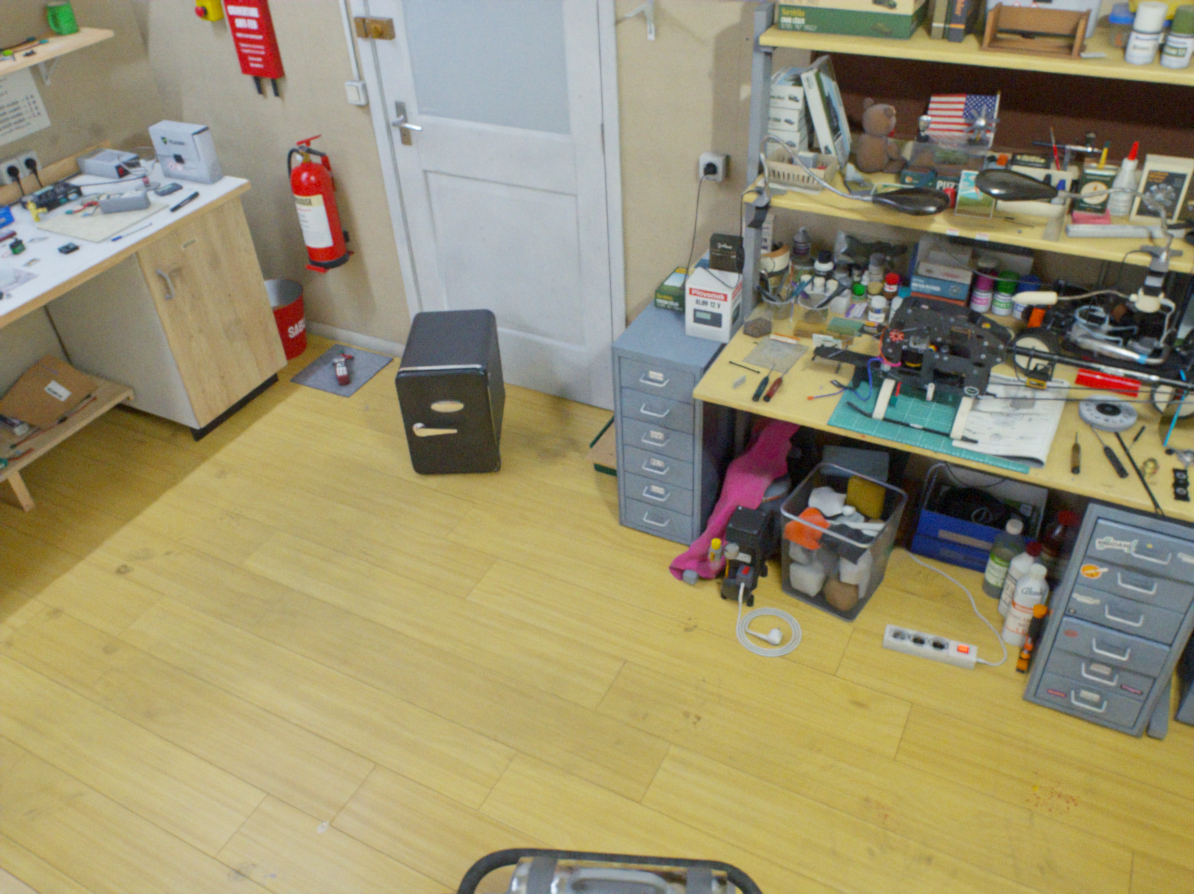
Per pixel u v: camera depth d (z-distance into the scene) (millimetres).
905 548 3015
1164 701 2480
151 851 2360
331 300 4070
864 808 2345
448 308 3787
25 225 3246
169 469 3550
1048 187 1961
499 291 3600
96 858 2353
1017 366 2413
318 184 3538
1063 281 2430
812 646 2743
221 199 3356
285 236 3979
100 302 3419
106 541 3259
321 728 2617
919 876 2206
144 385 3598
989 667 2651
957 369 2221
